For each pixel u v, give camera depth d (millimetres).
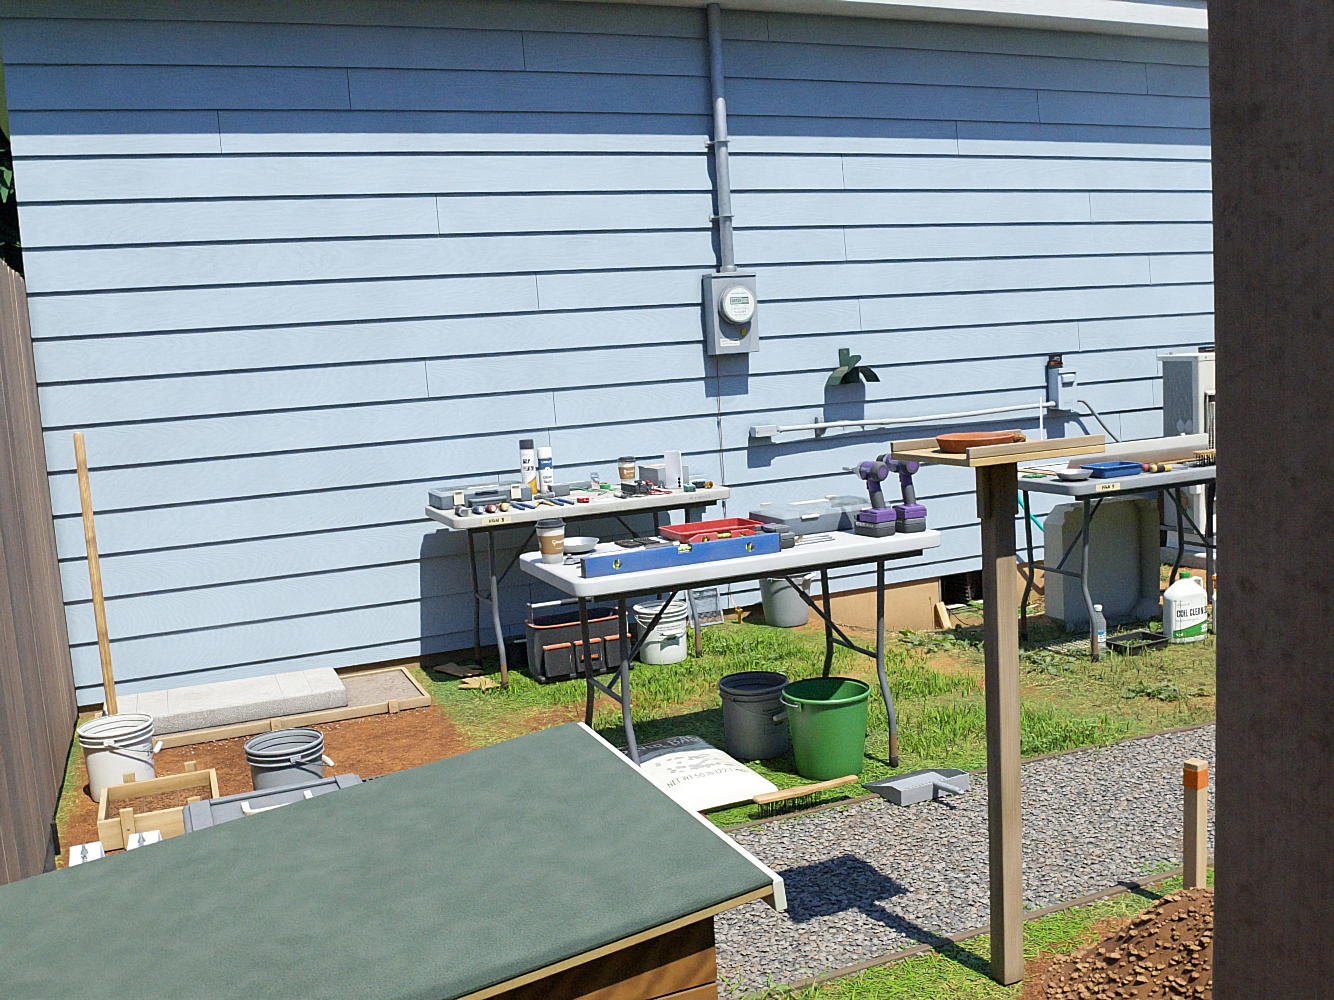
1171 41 6830
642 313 5735
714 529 4037
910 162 6227
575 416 5647
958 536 6556
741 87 5823
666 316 5782
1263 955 304
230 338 5033
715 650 5377
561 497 5286
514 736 4396
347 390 5235
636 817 1632
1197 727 3986
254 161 5004
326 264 5152
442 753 4253
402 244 5273
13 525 3607
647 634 3690
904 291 6274
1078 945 2624
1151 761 3727
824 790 3667
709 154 5794
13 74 4624
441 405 5406
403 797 1840
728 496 5246
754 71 5835
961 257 6404
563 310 5586
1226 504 302
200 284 4960
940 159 6297
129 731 3893
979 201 6412
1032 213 6548
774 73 5876
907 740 4076
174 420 4980
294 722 4645
